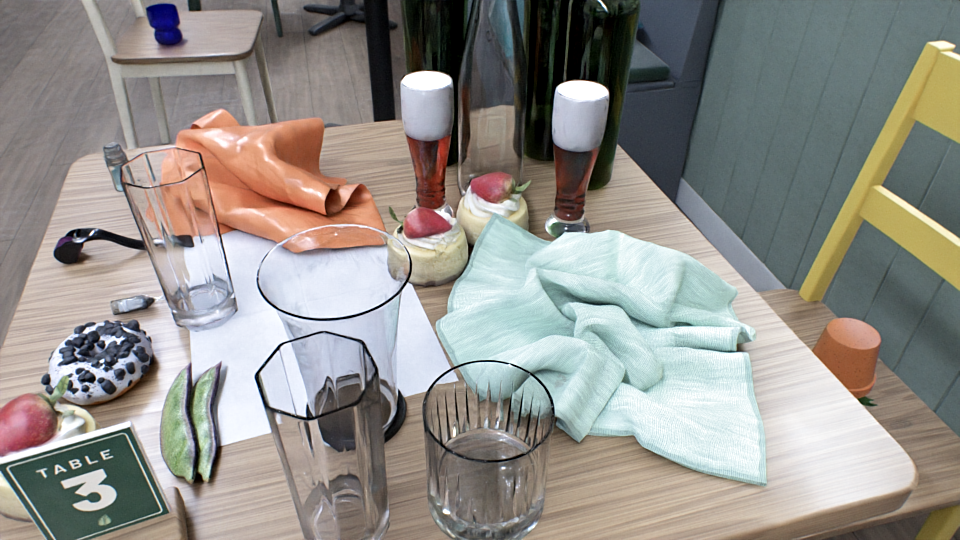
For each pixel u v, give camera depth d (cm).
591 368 51.8
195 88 289.9
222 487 49.8
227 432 53.6
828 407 56.2
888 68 132.9
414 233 65.7
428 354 60.6
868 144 140.2
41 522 41.7
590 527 47.5
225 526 47.4
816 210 157.8
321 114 271.1
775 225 173.2
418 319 64.2
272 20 359.7
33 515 41.1
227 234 74.9
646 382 56.0
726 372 56.7
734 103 183.2
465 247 68.7
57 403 50.2
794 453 52.5
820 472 51.2
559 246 64.7
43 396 48.6
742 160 183.2
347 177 84.8
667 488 50.0
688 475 50.9
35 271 69.6
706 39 187.7
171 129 259.7
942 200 125.1
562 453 52.3
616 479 50.6
